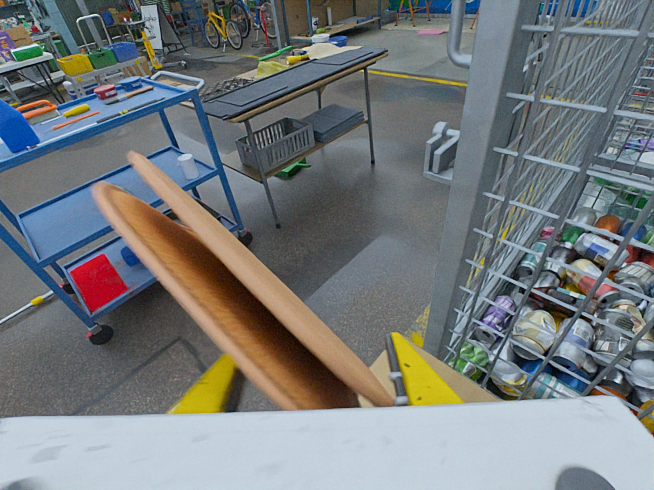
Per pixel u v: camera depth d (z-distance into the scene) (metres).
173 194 0.088
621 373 0.680
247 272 0.081
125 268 1.662
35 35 5.004
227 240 0.092
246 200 2.297
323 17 6.021
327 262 1.759
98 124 1.159
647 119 0.223
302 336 0.077
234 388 0.088
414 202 2.064
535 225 0.827
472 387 0.370
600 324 0.705
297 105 3.600
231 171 2.639
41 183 2.897
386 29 6.175
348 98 3.585
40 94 5.570
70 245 1.250
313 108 3.476
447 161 0.361
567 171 0.953
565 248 0.976
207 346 1.455
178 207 0.086
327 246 1.852
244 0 11.137
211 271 0.118
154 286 1.770
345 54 2.043
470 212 0.351
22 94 5.761
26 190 2.830
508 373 0.684
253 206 2.232
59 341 1.563
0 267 2.051
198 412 0.078
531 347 0.698
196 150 3.020
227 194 1.678
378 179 2.307
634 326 0.706
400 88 3.643
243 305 0.113
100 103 1.430
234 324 0.086
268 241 1.942
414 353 0.093
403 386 0.085
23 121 1.088
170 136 1.814
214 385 0.086
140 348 1.484
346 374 0.077
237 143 1.905
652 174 0.945
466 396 0.363
